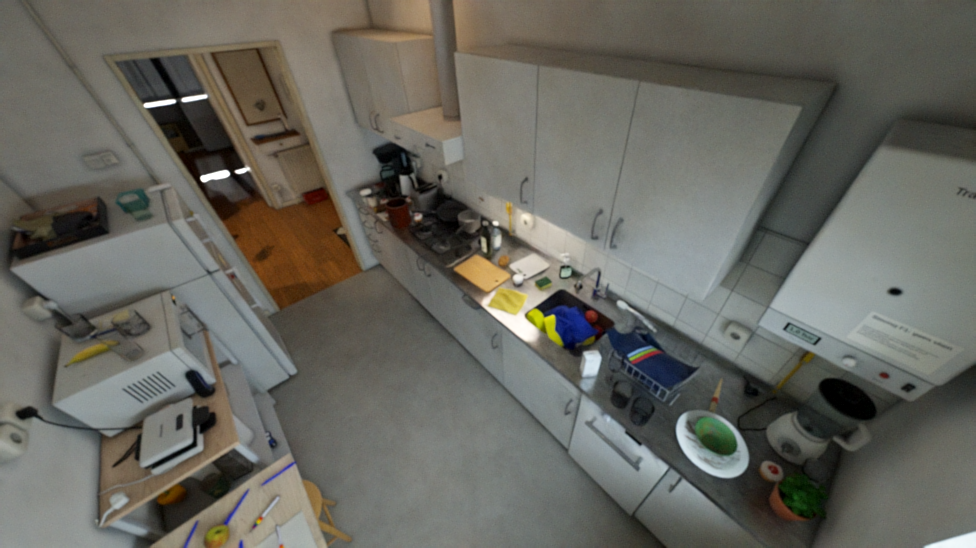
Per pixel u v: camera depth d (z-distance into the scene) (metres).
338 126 2.803
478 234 2.487
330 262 3.759
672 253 1.198
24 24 1.650
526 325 1.838
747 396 1.498
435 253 2.347
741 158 0.913
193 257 1.829
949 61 0.799
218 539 1.215
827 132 1.007
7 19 1.614
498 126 1.577
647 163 1.117
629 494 1.719
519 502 1.969
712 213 1.034
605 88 1.109
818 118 1.008
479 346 2.423
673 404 1.476
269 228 4.329
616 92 1.087
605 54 1.392
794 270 0.985
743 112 0.865
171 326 1.526
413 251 2.564
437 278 2.437
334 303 3.261
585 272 2.070
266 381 2.481
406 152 3.173
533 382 2.007
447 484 2.048
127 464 1.347
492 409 2.408
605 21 1.334
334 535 1.736
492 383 2.567
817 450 1.212
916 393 0.908
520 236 2.410
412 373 2.647
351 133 2.897
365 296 3.328
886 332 0.888
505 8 1.652
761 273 1.316
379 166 3.204
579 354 1.875
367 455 2.185
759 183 0.908
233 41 2.160
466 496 1.997
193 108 6.117
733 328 1.461
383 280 3.507
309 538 1.258
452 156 1.848
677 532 1.563
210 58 3.597
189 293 1.894
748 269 1.346
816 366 1.319
